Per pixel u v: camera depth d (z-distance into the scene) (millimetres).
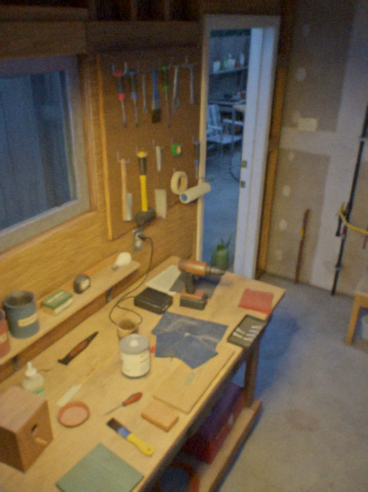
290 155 3544
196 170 2339
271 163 3614
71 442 1366
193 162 2365
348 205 3351
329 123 3297
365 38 2972
